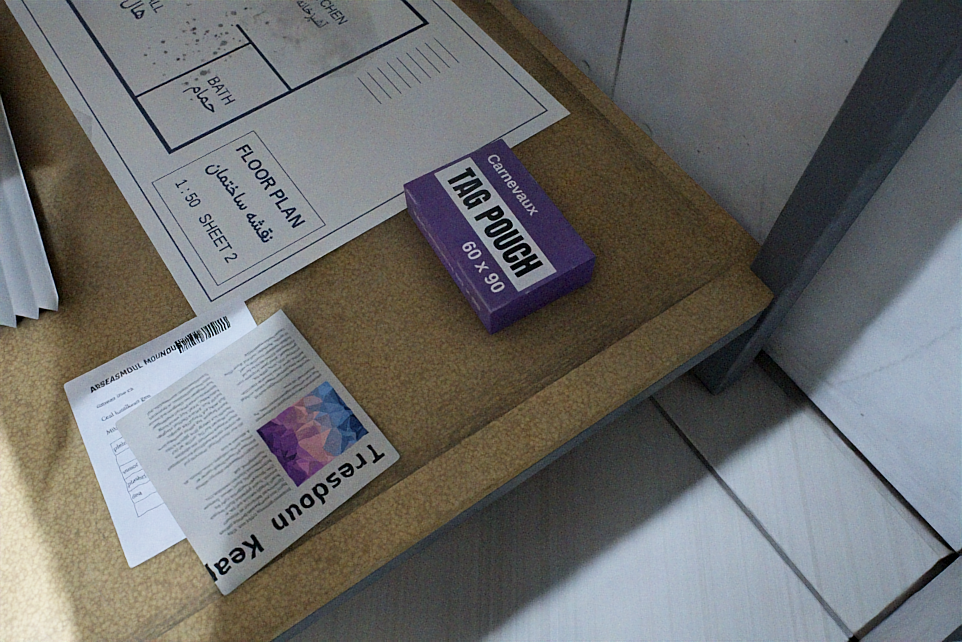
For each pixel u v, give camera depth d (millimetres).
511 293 437
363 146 533
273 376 447
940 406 473
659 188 510
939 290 427
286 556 398
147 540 402
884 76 323
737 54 468
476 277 443
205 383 446
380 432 428
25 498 416
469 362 450
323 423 432
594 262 454
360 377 447
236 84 565
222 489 414
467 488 414
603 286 474
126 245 497
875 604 537
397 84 561
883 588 542
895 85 321
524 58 572
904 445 522
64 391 447
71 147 539
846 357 527
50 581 394
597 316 464
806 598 540
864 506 571
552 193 510
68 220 507
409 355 454
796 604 538
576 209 503
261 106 553
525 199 470
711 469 589
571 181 515
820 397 579
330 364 452
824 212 396
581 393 439
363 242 494
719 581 547
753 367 628
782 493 577
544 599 543
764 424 604
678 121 554
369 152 530
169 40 589
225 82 566
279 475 417
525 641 530
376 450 424
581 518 571
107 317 470
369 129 540
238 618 384
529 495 580
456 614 540
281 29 593
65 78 572
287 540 401
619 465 590
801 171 472
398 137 536
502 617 538
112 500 413
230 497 412
